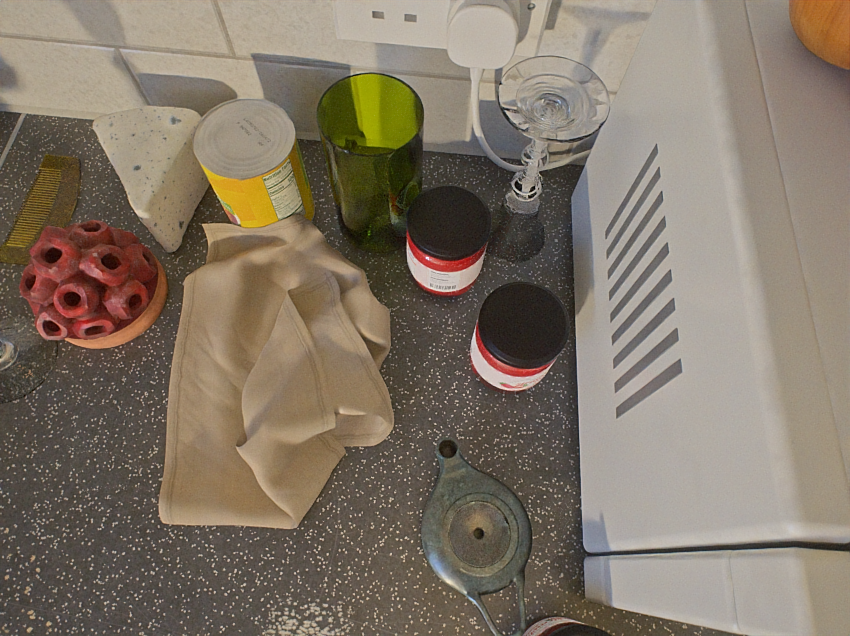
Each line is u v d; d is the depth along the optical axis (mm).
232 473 433
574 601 411
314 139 565
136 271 456
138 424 449
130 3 445
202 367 466
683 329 275
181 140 477
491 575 393
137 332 473
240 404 456
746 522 210
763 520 200
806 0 245
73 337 453
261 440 411
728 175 245
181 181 488
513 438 456
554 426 461
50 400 454
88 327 439
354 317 457
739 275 228
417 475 442
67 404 453
